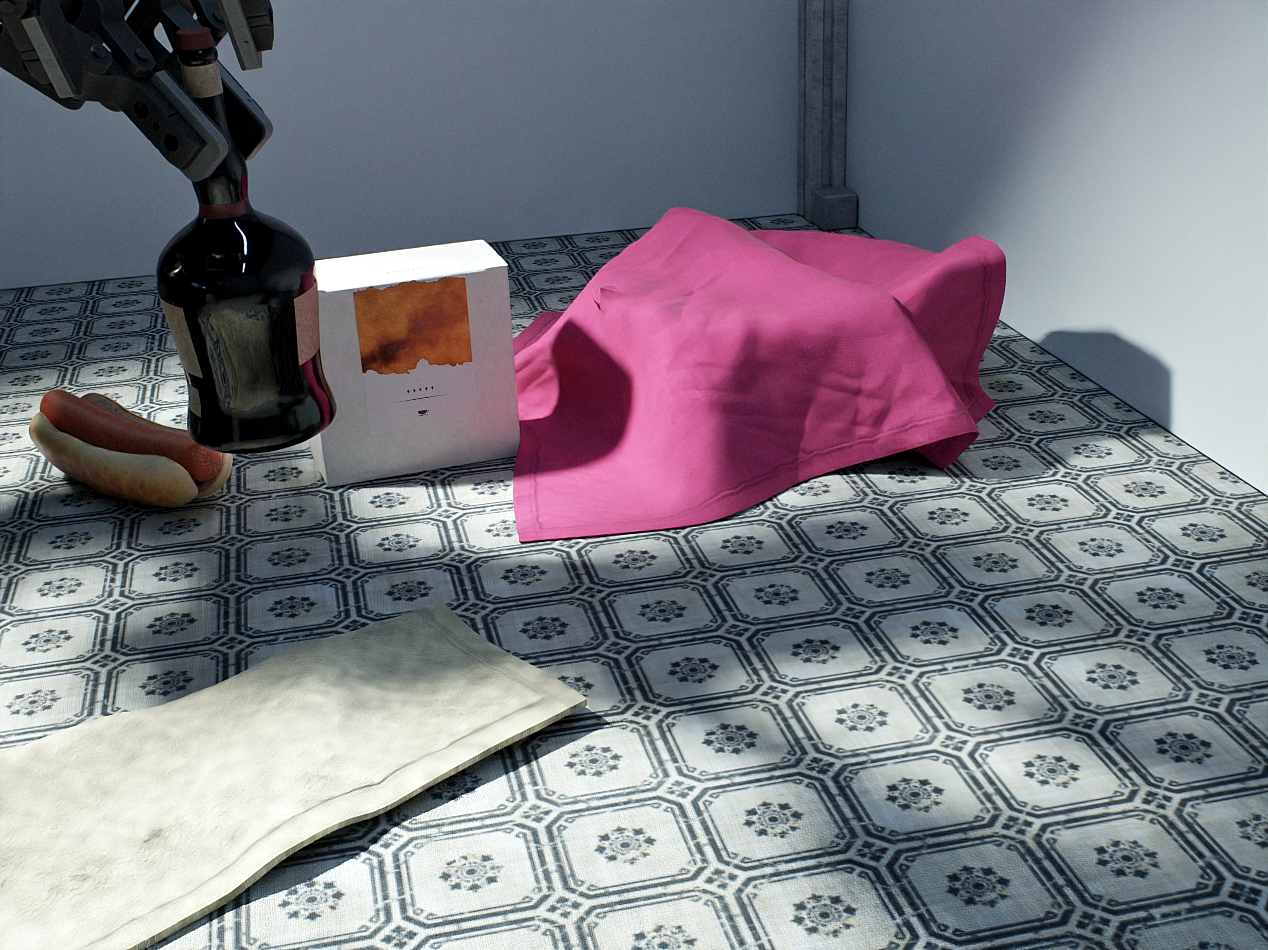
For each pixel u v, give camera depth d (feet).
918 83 3.415
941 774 1.714
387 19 3.626
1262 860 1.556
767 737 1.794
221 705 1.823
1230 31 2.286
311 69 3.630
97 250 3.677
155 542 2.345
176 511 2.448
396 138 3.735
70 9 1.874
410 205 3.804
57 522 2.427
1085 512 2.317
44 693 1.948
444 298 2.453
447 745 1.750
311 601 2.149
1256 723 1.782
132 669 1.995
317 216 3.763
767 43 3.851
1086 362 2.834
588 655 1.983
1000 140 3.061
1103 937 1.461
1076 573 2.138
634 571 2.195
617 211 3.929
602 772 1.742
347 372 2.444
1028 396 2.767
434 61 3.686
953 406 2.419
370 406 2.477
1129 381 2.693
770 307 2.508
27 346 3.258
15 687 1.965
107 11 1.858
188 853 1.607
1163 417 2.600
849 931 1.483
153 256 3.712
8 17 1.652
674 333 2.475
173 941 1.507
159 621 2.112
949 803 1.664
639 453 2.501
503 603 2.122
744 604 2.093
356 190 3.761
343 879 1.585
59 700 1.931
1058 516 2.308
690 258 2.742
